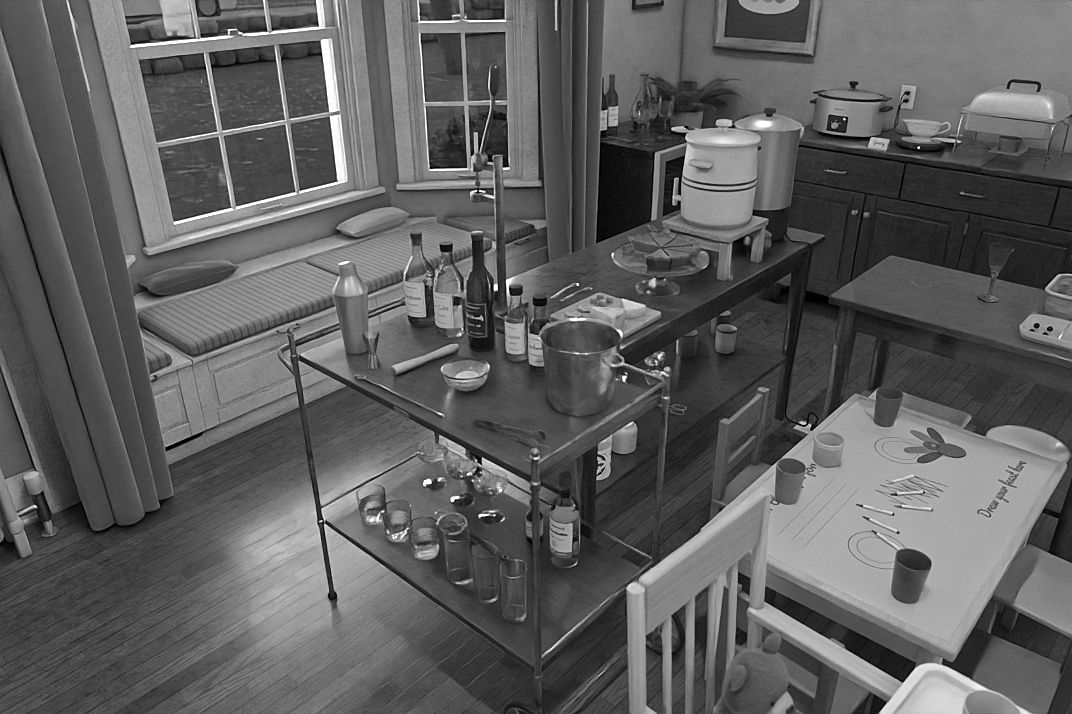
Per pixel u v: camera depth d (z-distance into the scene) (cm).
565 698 222.6
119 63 324.5
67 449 267.1
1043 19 373.4
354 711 219.5
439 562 226.6
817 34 441.9
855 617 187.1
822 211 417.7
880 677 135.4
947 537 200.0
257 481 312.5
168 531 286.8
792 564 192.0
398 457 325.9
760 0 456.4
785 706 128.4
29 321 245.1
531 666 194.5
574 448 178.2
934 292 267.9
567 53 380.4
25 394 277.9
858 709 195.9
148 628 246.6
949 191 373.8
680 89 509.3
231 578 265.5
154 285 348.4
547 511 294.5
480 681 227.9
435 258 392.8
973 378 378.2
